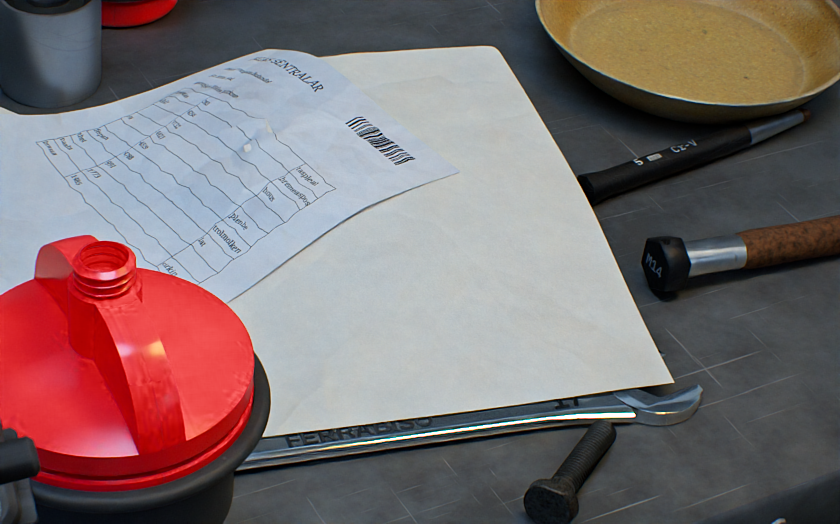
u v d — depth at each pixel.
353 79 0.815
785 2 0.926
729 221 0.801
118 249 0.542
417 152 0.772
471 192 0.756
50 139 0.802
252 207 0.747
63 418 0.529
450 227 0.741
